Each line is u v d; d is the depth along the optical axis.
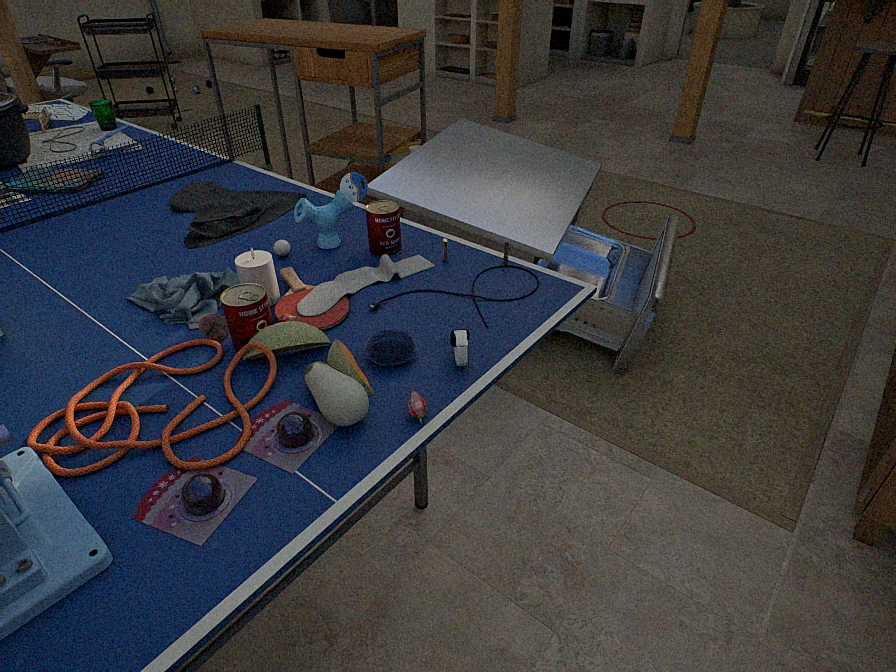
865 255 2.988
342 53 2.995
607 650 1.363
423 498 1.666
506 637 1.388
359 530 1.634
